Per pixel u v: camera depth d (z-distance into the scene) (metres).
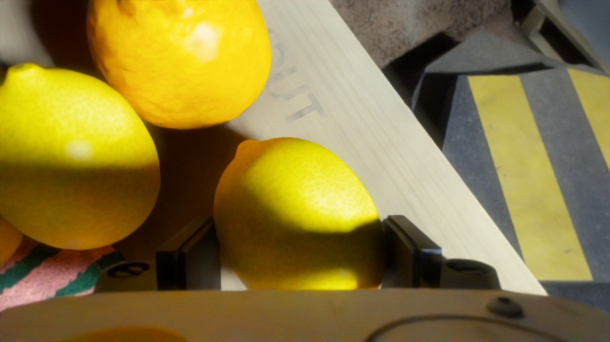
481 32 0.899
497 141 0.697
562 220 0.643
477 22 1.135
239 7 0.129
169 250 0.092
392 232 0.116
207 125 0.151
